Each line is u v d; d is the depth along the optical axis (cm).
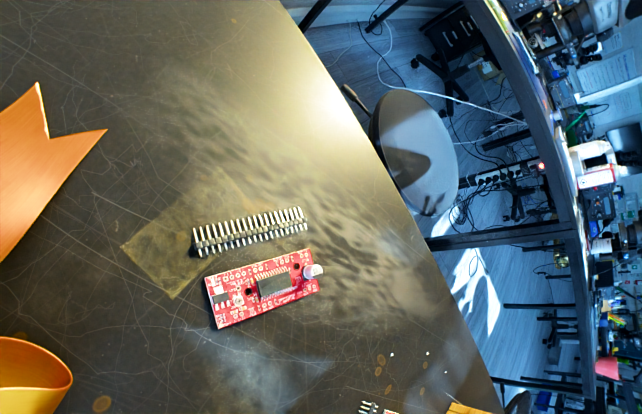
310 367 11.9
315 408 11.7
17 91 6.6
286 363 11.3
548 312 275.2
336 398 12.4
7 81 6.5
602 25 48.9
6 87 6.5
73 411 6.4
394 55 154.8
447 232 153.9
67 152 7.5
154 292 8.9
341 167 14.9
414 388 15.6
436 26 177.8
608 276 100.2
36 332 6.3
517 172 127.6
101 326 7.6
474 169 191.0
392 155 56.4
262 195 11.9
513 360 194.4
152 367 8.3
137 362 8.1
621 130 419.6
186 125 10.4
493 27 58.2
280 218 12.3
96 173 8.2
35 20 7.1
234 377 9.9
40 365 5.8
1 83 6.5
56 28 7.4
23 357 5.6
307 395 11.6
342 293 13.6
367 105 130.5
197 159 10.5
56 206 7.2
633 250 73.1
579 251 73.9
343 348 13.1
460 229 163.7
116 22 8.8
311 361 12.0
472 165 190.1
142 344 8.3
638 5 44.5
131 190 8.9
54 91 7.3
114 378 7.5
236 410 9.7
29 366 5.6
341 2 115.2
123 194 8.7
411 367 15.7
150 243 9.0
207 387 9.3
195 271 9.8
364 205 15.4
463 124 194.1
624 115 406.4
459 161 178.1
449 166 69.6
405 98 63.4
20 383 5.5
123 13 9.0
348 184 15.0
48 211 7.0
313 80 14.8
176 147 10.1
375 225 15.7
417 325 16.6
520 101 65.4
